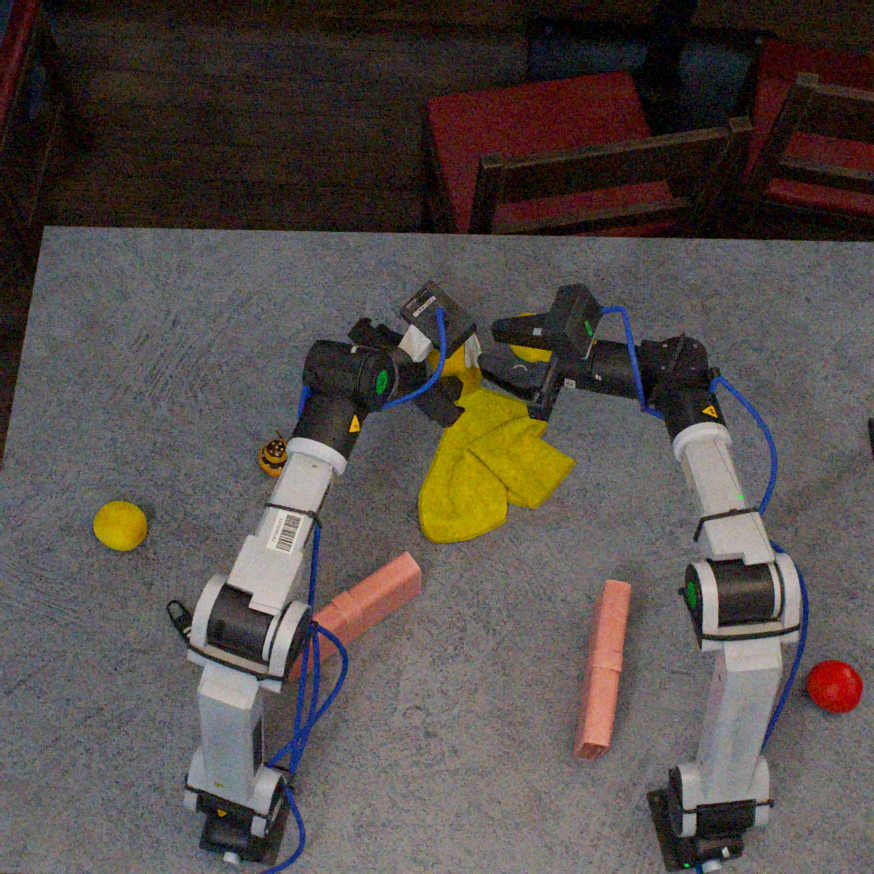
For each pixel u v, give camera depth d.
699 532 1.141
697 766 1.229
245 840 1.277
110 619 1.468
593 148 1.726
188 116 2.734
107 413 1.586
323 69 2.798
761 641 1.101
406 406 1.597
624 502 1.542
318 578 1.493
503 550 1.512
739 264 1.699
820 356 1.637
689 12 2.527
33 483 1.543
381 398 1.146
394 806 1.378
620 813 1.378
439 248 1.704
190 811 1.373
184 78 2.781
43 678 1.436
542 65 2.797
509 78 2.794
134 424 1.580
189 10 2.870
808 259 1.704
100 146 2.695
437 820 1.372
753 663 1.094
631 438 1.581
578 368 1.279
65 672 1.439
